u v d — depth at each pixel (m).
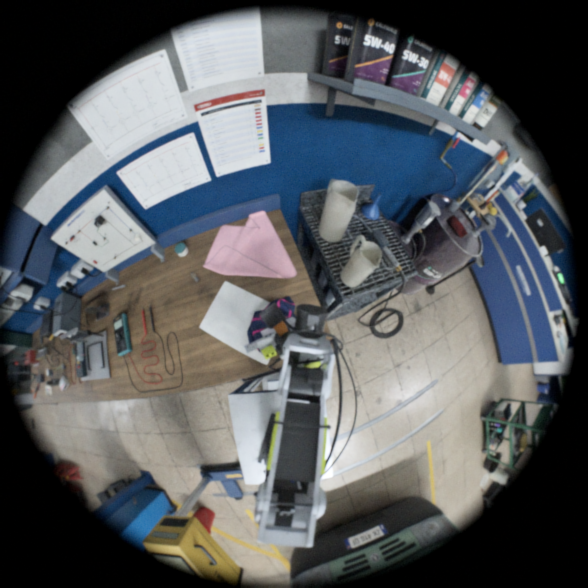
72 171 0.210
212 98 0.272
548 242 0.530
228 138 0.422
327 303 1.117
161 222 0.633
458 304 1.591
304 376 0.256
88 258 0.488
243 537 0.781
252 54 0.174
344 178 0.742
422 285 1.373
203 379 0.582
